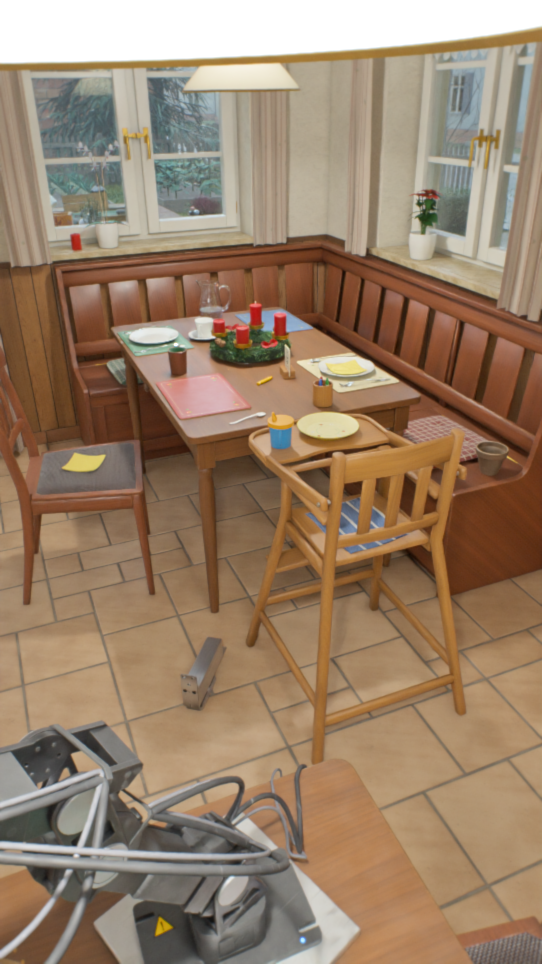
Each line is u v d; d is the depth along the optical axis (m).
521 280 2.437
